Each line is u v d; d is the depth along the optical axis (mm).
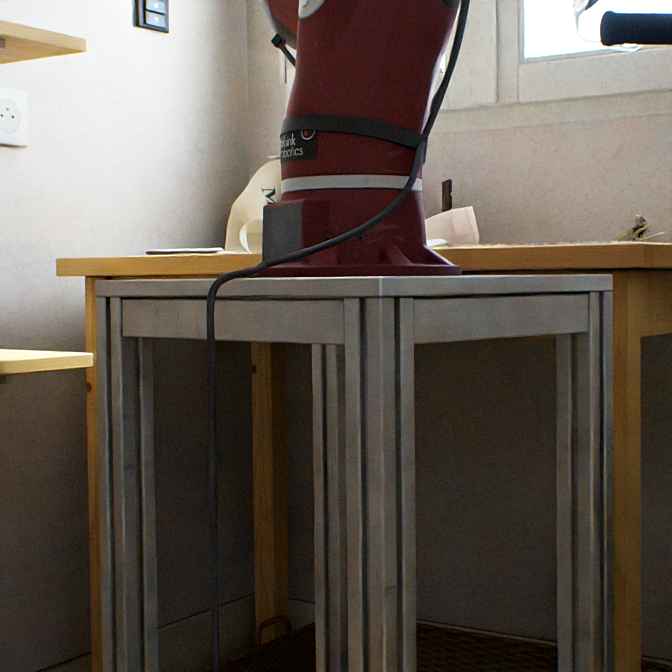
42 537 1913
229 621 2289
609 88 1898
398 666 975
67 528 1957
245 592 2349
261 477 2221
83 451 1985
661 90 1863
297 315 1007
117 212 2044
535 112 2012
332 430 1398
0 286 1837
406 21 1126
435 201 2124
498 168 2056
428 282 983
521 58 1980
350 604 975
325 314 985
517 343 2050
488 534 2093
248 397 2349
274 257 1171
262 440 2217
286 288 1012
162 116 2134
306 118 1133
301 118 1137
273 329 1028
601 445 1183
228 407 2298
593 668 1173
